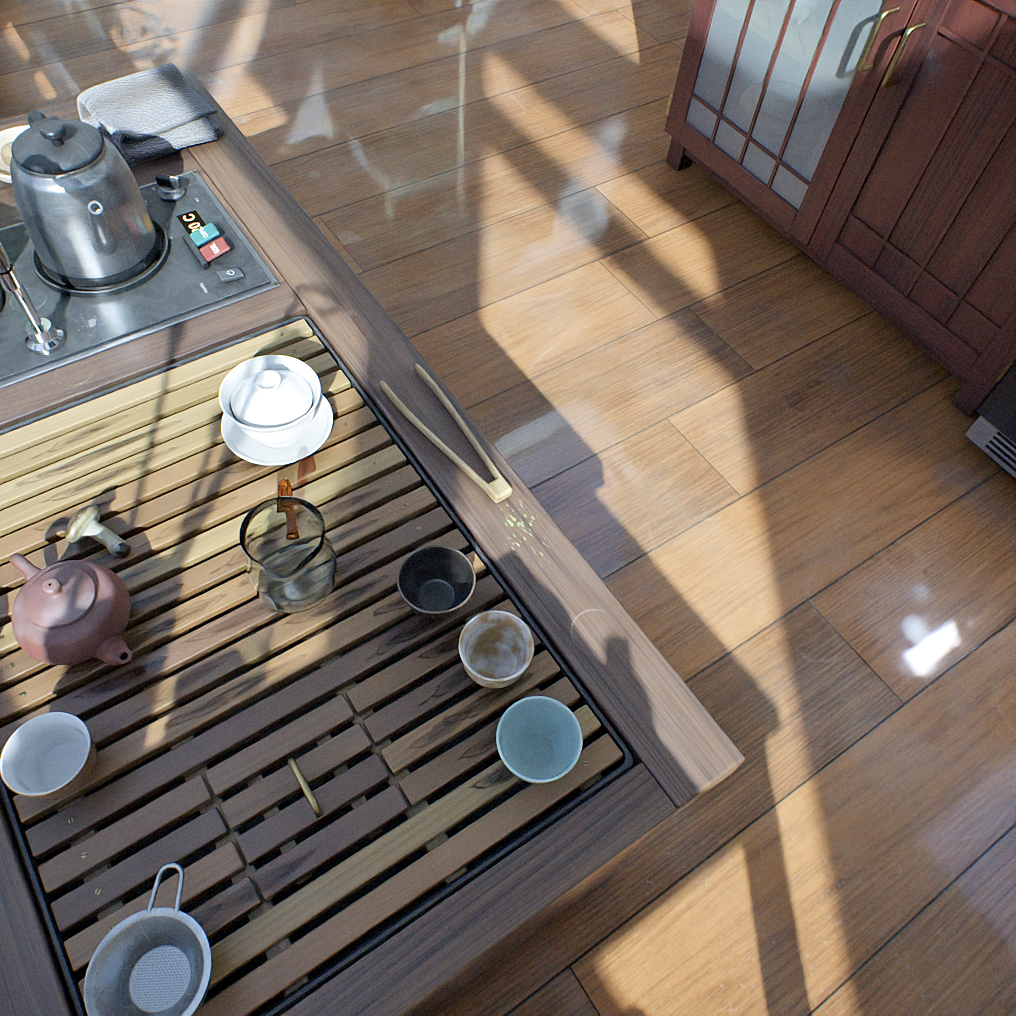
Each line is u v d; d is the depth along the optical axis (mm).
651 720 697
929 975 1039
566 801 705
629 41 2238
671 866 1090
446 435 849
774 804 1143
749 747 1185
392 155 1892
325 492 802
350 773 658
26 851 614
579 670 718
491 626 706
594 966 1020
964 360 1492
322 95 2004
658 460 1459
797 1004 1012
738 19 1586
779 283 1738
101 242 852
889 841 1126
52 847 616
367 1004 572
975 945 1062
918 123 1380
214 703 681
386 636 724
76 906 594
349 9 2234
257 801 642
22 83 1950
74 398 848
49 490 793
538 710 672
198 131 1077
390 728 680
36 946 578
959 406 1570
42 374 858
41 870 605
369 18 2215
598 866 631
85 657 664
